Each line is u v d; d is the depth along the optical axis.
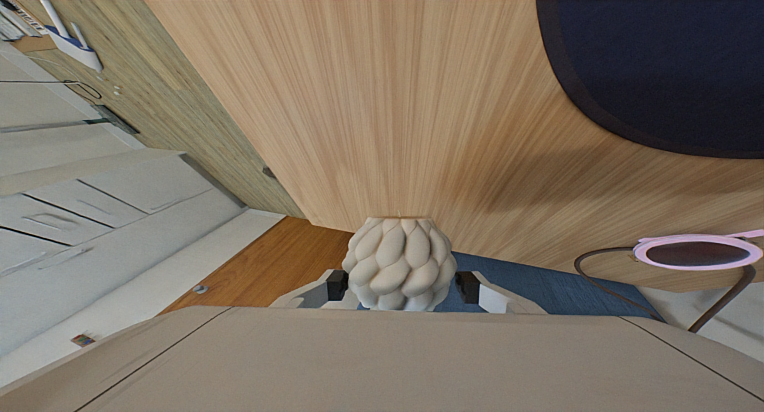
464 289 0.097
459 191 0.182
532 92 0.104
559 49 0.086
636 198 0.141
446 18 0.089
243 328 0.058
